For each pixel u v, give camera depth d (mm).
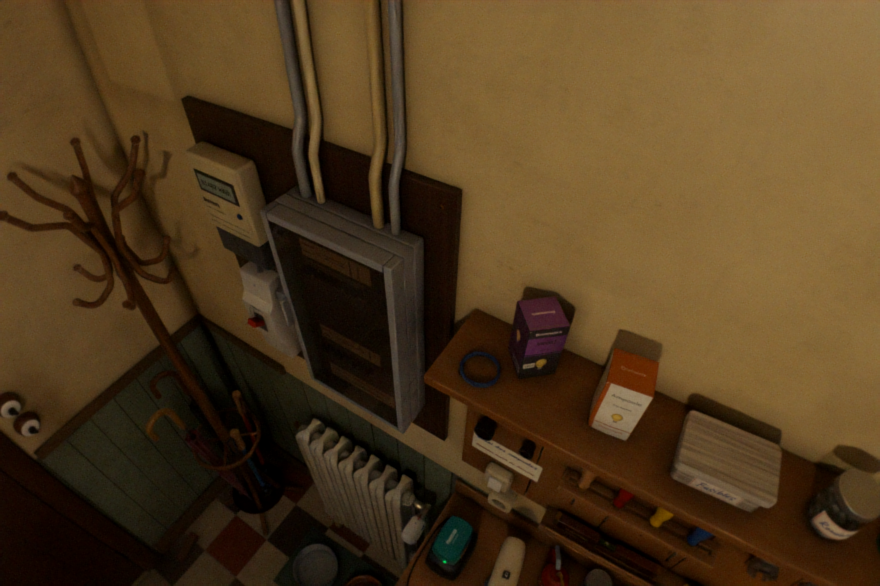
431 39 579
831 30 360
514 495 1214
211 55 816
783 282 523
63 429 1399
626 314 680
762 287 542
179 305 1647
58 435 1388
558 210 635
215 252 1320
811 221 467
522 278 747
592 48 486
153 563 2002
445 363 769
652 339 682
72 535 1574
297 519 2190
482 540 1314
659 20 435
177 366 1452
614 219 598
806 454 648
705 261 564
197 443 1651
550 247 680
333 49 669
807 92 401
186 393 1669
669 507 617
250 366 1788
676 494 623
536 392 734
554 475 1036
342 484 1624
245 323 1532
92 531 1636
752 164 468
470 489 1344
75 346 1353
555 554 1216
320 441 1547
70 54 1038
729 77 432
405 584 1235
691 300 607
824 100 396
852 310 494
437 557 1211
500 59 549
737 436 625
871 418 554
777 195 472
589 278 677
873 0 325
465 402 735
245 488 2053
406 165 733
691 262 575
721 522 595
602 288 675
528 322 678
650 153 522
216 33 774
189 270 1520
